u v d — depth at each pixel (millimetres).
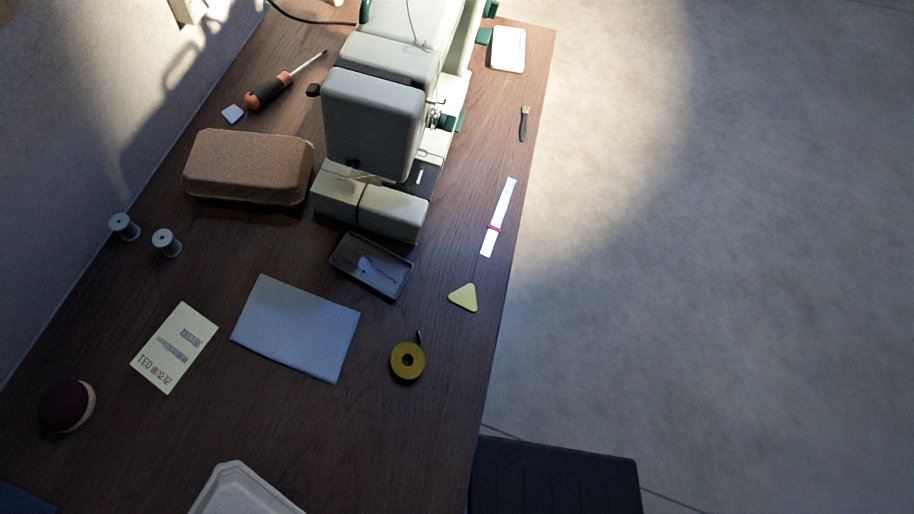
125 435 576
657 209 1573
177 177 775
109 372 614
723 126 1762
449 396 600
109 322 649
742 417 1242
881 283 1438
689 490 1156
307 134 822
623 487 781
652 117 1784
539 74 900
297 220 733
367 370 616
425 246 710
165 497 542
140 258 699
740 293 1420
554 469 794
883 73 1909
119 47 650
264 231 723
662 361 1316
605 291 1423
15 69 513
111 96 663
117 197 741
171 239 668
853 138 1733
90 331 642
